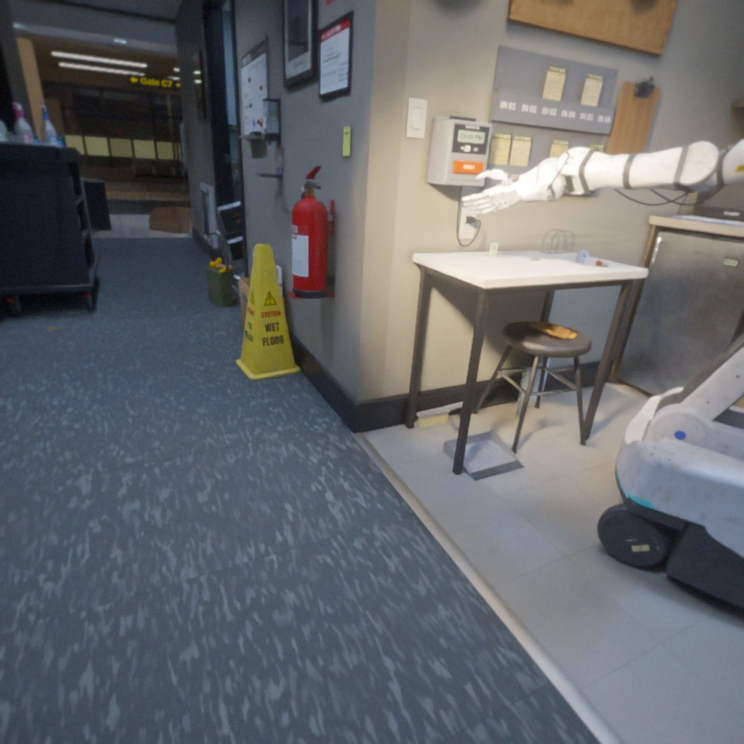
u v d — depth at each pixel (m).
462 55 1.572
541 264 1.709
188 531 1.418
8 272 2.948
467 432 1.687
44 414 1.991
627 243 2.284
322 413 2.134
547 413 2.259
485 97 1.667
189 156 5.823
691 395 1.320
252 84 2.714
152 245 5.781
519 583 1.308
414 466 1.794
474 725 0.965
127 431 1.906
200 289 4.000
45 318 3.104
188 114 5.406
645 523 1.315
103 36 7.001
